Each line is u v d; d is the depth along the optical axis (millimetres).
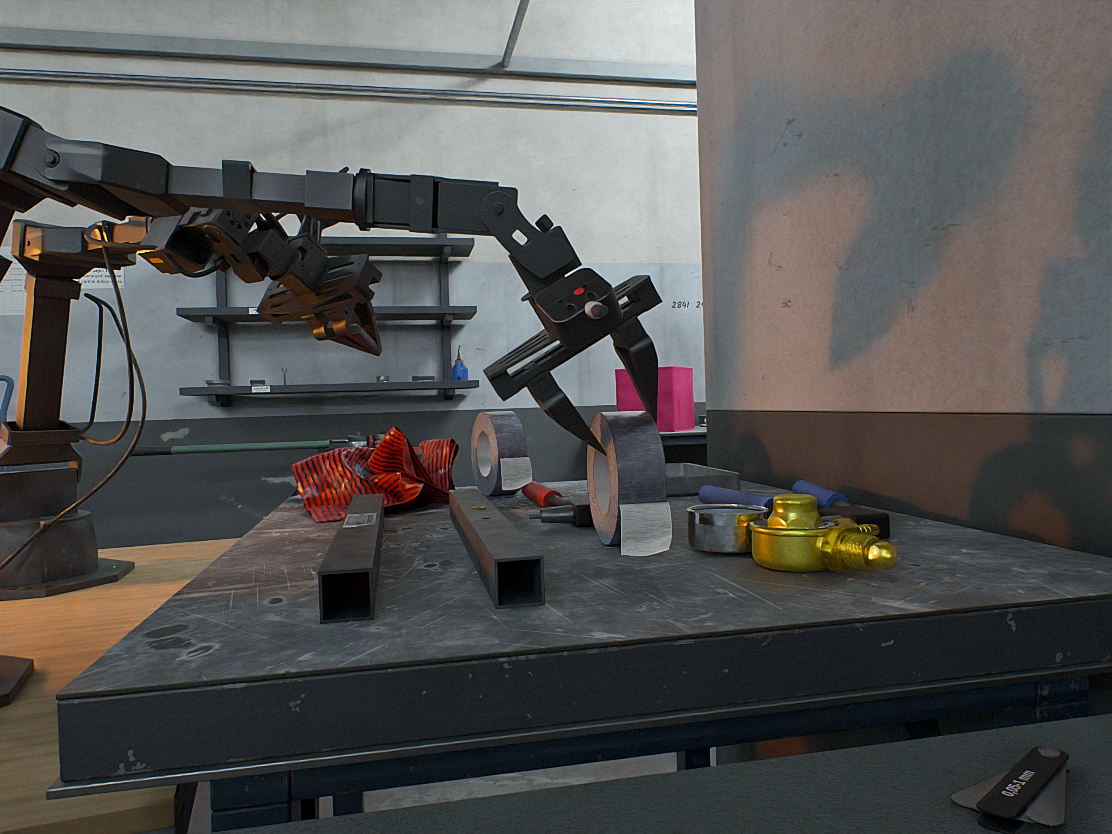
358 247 3474
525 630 422
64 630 763
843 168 882
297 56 3593
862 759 348
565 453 3914
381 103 3719
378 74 3715
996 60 657
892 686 433
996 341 667
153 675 369
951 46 708
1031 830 288
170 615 478
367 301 779
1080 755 345
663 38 3998
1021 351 641
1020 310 641
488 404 3834
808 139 953
